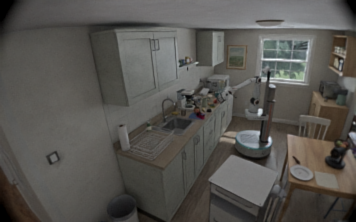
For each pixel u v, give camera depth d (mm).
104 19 1110
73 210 1461
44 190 1217
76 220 1495
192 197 2296
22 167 1064
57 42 1174
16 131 1015
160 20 1485
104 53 1376
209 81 3499
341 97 2585
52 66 1174
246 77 4083
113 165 1850
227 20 1781
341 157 1508
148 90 1685
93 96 1524
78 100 1401
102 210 1776
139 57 1510
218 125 3178
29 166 1108
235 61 4053
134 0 681
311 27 2799
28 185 1202
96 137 1612
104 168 1744
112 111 1735
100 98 1593
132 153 1767
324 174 1494
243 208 1289
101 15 944
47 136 1210
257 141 2958
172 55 1977
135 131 2043
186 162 2055
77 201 1493
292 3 810
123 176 1948
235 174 1460
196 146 2281
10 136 983
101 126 1647
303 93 3606
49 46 1129
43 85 1139
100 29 1473
